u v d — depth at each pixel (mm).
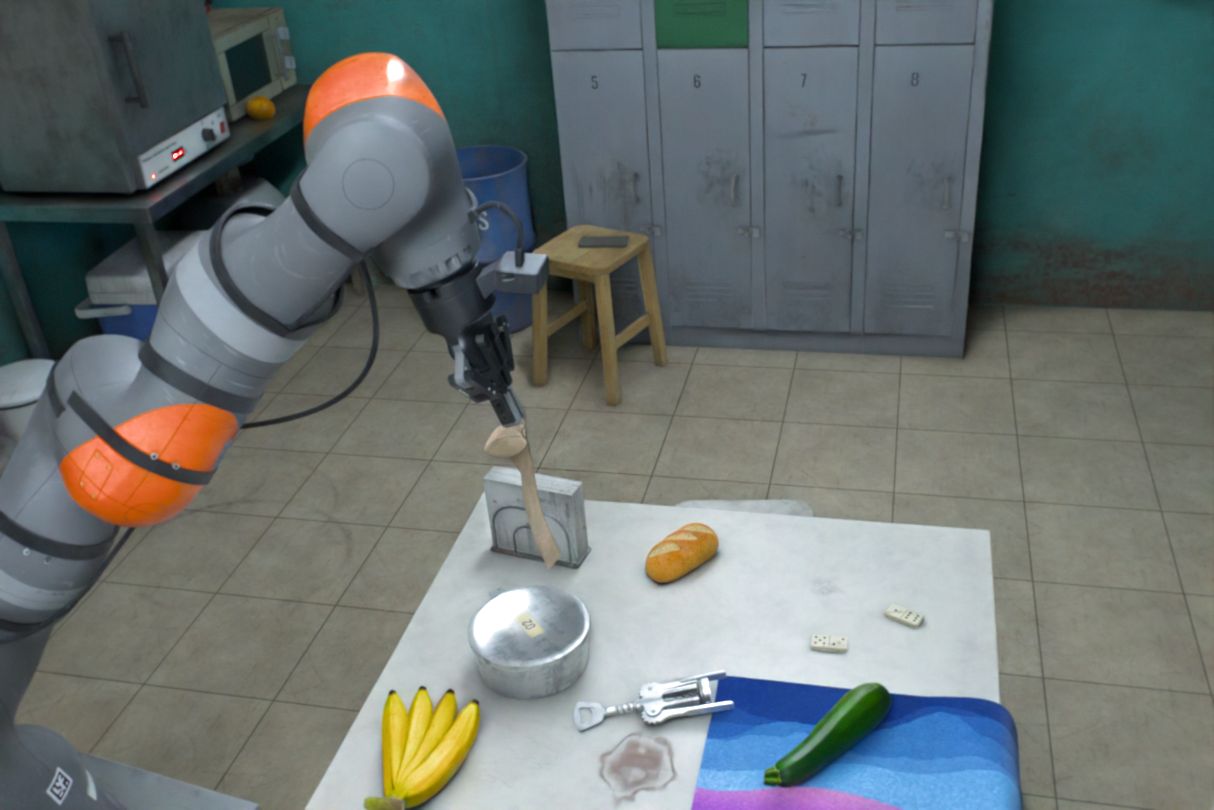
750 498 3189
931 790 1355
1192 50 3539
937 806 1333
